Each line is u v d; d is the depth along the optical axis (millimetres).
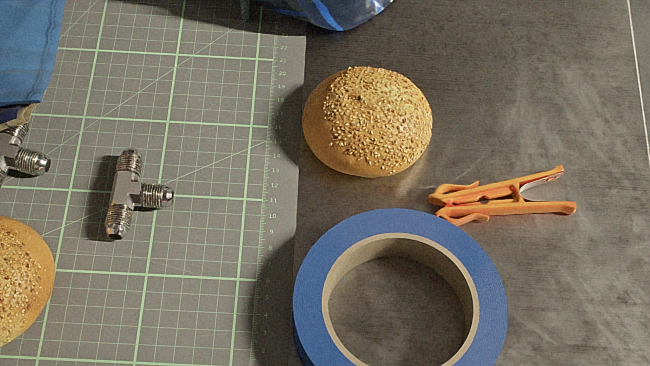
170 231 520
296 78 575
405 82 544
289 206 531
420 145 536
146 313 496
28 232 492
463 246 499
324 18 598
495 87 582
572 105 578
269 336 493
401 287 513
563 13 614
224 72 575
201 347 488
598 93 583
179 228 521
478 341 473
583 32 607
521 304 511
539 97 580
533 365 494
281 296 504
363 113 525
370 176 535
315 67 583
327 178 545
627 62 596
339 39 595
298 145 551
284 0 566
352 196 540
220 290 504
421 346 497
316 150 536
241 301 502
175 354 486
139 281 505
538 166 555
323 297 481
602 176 554
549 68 591
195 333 492
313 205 536
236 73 575
